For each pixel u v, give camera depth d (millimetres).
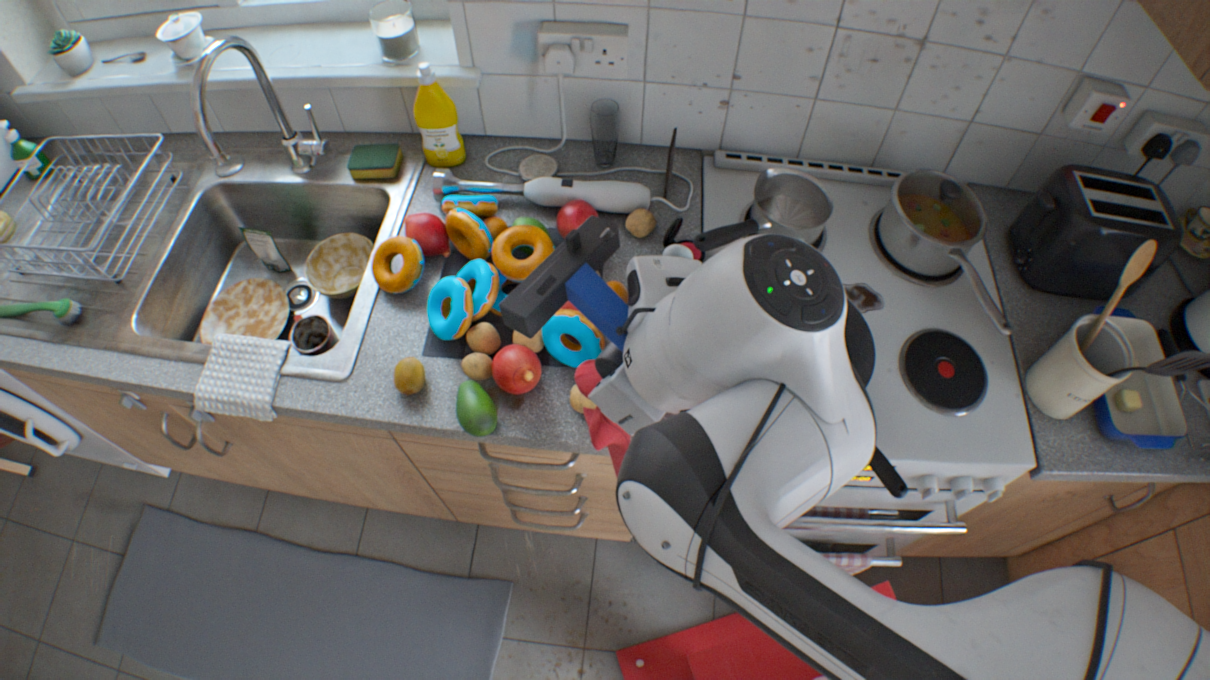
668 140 1211
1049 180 976
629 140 1223
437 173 1111
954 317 1022
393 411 935
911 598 1600
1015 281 1059
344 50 1148
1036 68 940
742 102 1112
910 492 992
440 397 948
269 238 1196
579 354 944
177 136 1286
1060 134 1045
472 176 1188
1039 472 873
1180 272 1067
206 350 987
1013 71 955
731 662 866
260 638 1539
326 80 1113
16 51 1122
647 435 376
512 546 1704
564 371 971
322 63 1128
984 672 248
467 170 1197
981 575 1621
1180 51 624
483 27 1030
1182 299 1038
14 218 1075
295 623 1566
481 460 1141
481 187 1124
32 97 1165
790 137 1166
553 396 949
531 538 1716
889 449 900
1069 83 949
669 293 511
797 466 365
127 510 1719
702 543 331
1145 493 1037
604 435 673
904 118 1085
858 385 405
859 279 1064
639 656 1534
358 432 1099
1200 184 1066
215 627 1545
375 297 1040
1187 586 910
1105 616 240
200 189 1189
